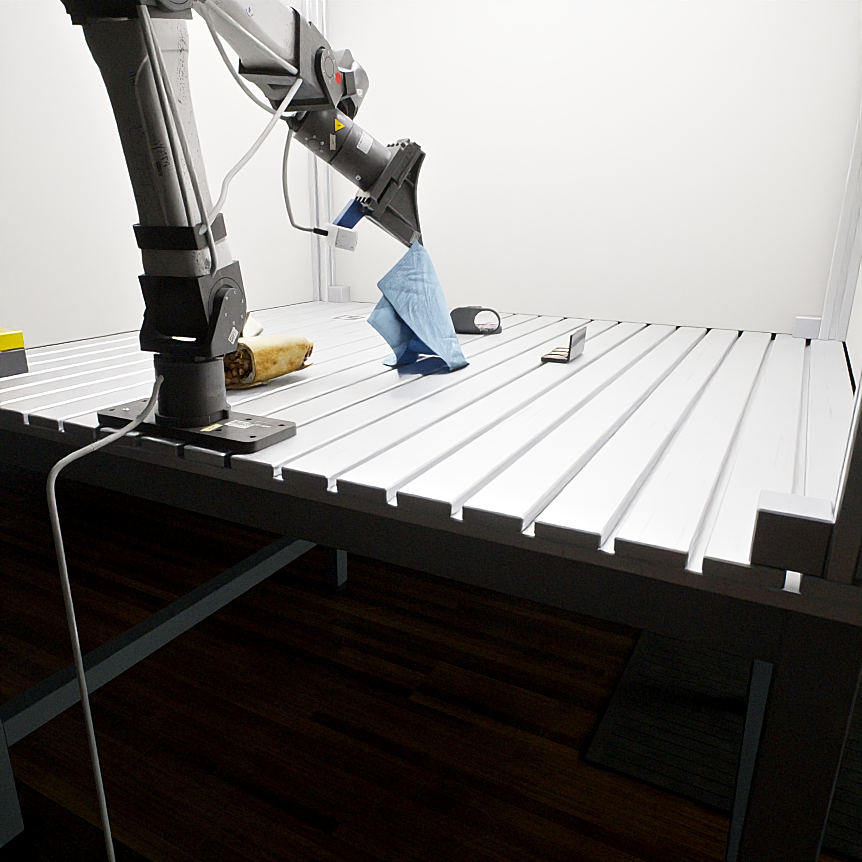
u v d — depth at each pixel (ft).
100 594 6.049
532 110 4.428
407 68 4.732
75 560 6.632
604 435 2.212
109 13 1.785
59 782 4.058
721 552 1.433
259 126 4.647
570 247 4.548
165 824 3.786
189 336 2.154
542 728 4.517
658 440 2.143
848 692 1.391
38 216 3.418
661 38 3.994
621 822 3.823
